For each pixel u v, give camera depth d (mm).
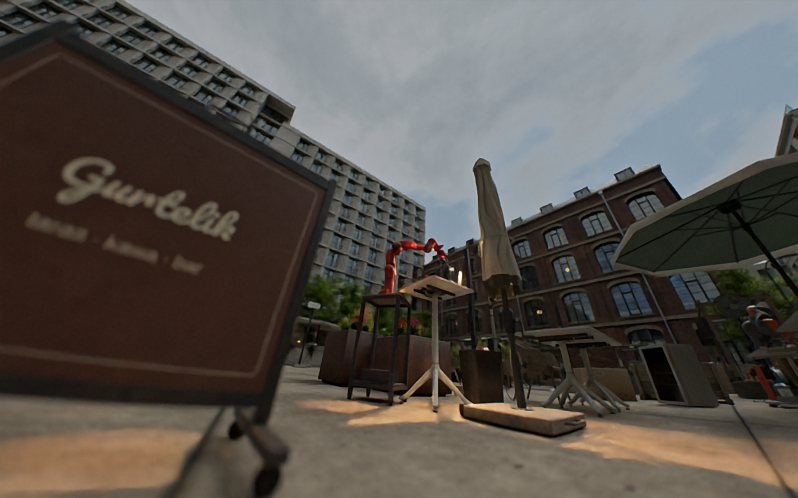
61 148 490
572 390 5562
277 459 423
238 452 605
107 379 437
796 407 2670
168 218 601
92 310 454
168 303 546
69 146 501
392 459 681
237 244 701
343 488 486
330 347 3493
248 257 711
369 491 484
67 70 533
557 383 13116
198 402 521
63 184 477
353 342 3180
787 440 992
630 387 3643
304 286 802
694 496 492
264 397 614
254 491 403
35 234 426
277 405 1308
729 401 3153
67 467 391
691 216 2854
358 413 1331
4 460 366
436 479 569
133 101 622
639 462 737
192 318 569
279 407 1260
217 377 564
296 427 915
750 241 2971
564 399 2278
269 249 764
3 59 450
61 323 417
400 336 2876
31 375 371
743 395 4893
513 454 798
